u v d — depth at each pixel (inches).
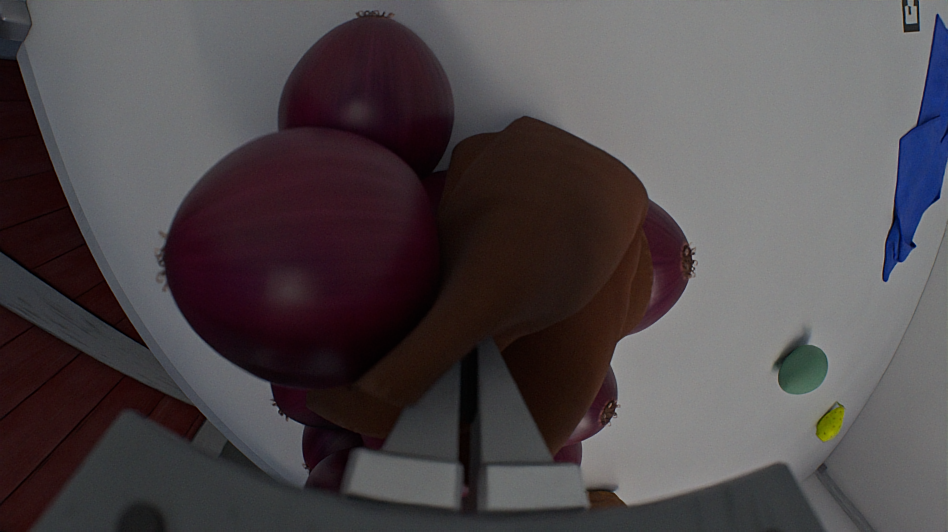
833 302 9.09
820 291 8.71
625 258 4.44
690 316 8.59
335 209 2.25
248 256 1.97
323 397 4.42
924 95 4.55
